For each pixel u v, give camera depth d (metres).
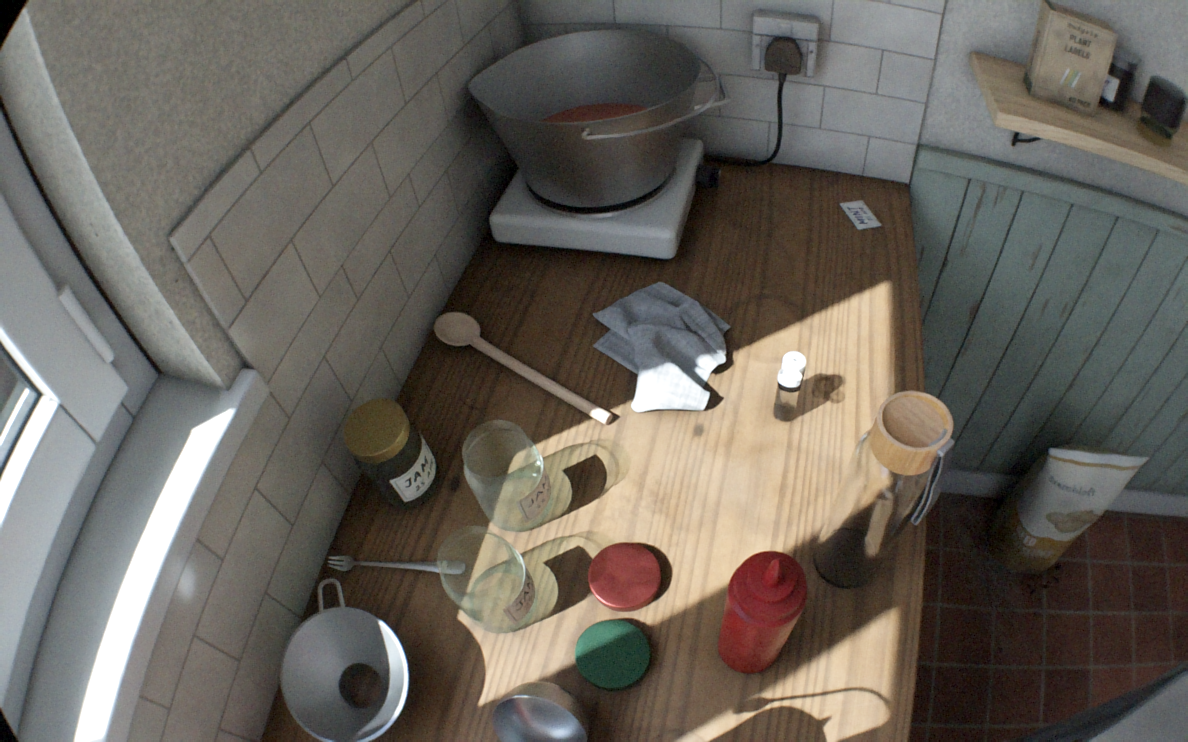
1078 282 1.017
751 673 0.548
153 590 0.359
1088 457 1.154
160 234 0.362
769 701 0.530
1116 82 0.647
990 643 1.364
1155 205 0.846
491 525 0.645
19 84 0.220
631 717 0.526
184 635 0.401
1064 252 0.978
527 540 0.635
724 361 0.743
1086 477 1.166
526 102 0.861
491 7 0.771
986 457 1.483
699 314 0.789
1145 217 0.850
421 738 0.509
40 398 0.342
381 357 0.698
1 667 0.244
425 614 0.586
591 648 0.554
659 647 0.566
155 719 0.349
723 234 0.895
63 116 0.243
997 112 0.656
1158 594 1.367
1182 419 1.205
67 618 0.330
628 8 0.832
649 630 0.577
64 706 0.283
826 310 0.805
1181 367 1.087
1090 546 1.486
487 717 0.525
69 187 0.296
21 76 0.214
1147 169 0.633
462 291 0.847
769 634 0.440
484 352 0.770
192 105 0.359
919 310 0.803
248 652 0.486
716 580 0.605
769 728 0.515
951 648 1.369
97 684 0.302
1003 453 1.457
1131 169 0.816
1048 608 1.398
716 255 0.870
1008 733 1.217
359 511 0.654
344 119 0.545
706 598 0.594
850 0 0.753
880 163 0.952
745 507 0.650
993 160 0.890
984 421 1.380
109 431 0.417
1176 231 0.845
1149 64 0.667
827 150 0.958
